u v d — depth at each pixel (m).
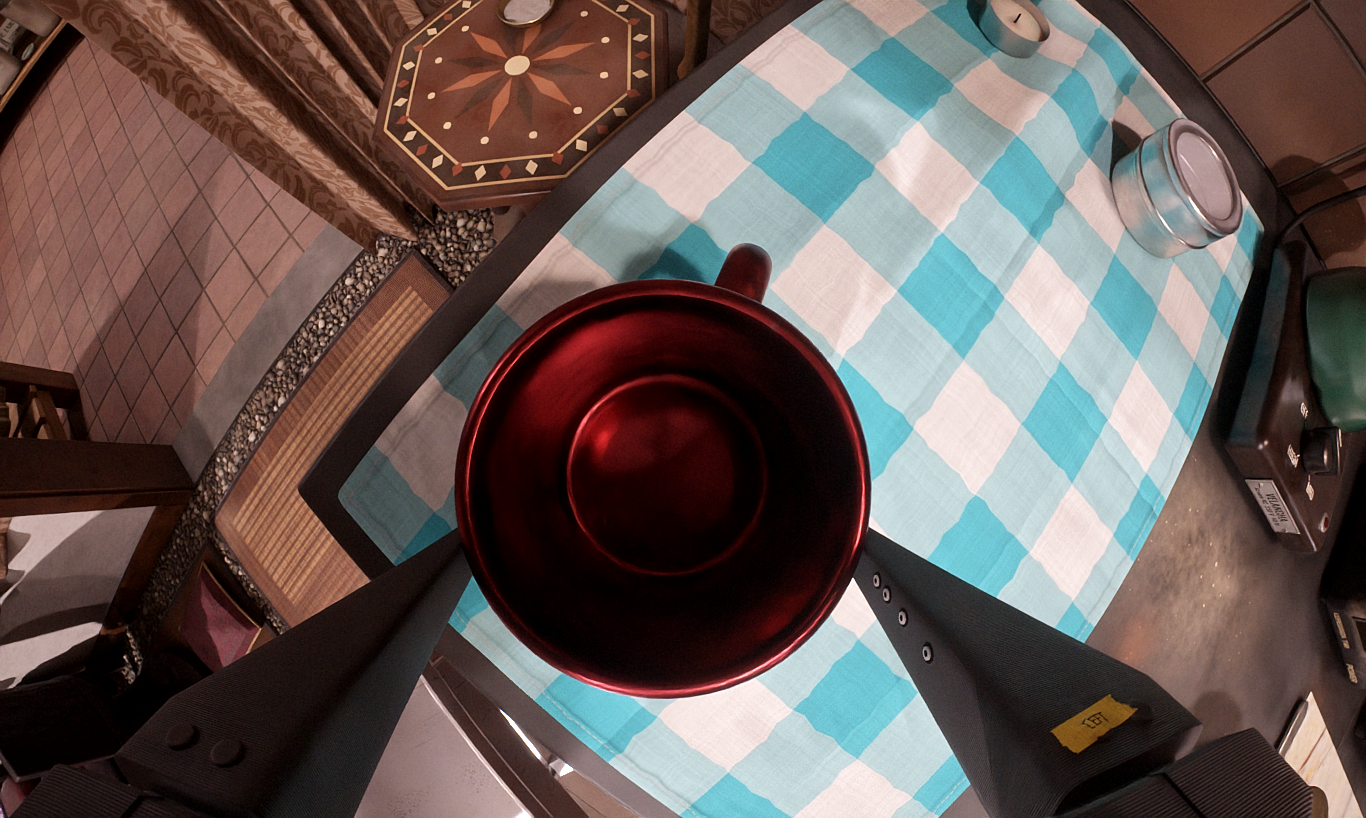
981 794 0.055
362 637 0.067
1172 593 0.190
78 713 0.509
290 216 1.082
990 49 0.210
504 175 0.541
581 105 0.554
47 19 0.904
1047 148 0.201
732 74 0.200
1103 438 0.194
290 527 1.009
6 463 0.480
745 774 0.174
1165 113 0.218
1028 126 0.200
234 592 0.980
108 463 0.752
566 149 0.547
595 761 0.172
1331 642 0.195
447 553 0.100
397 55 0.551
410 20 0.634
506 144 0.545
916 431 0.189
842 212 0.195
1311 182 0.194
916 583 0.089
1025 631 0.069
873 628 0.182
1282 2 0.139
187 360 1.031
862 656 0.180
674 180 0.194
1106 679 0.054
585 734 0.172
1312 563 0.198
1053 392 0.194
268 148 0.647
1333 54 0.133
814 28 0.205
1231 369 0.204
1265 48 0.168
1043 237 0.201
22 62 0.937
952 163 0.202
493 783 0.237
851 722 0.177
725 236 0.192
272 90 0.546
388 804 0.230
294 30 0.484
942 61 0.207
